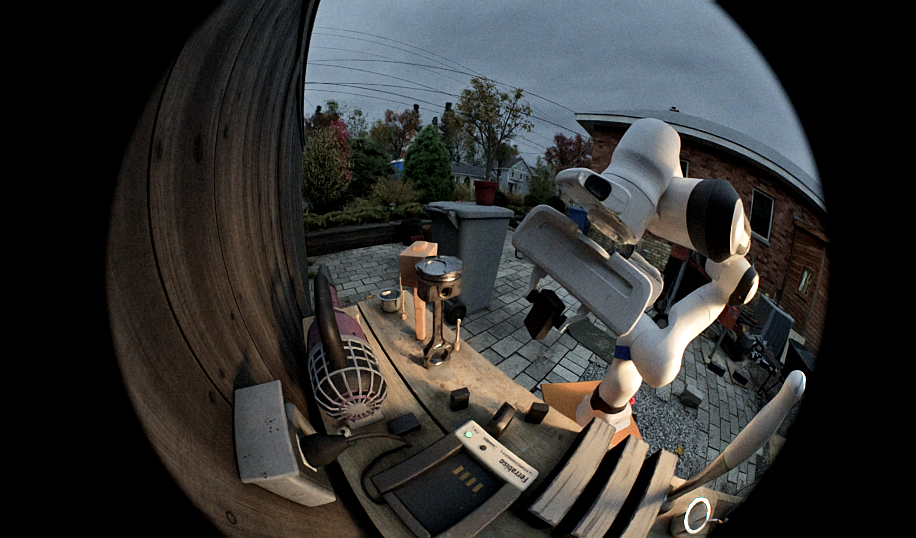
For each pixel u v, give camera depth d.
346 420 0.248
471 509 0.181
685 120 2.417
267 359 0.221
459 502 0.193
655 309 2.049
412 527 0.125
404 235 3.543
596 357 1.389
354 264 2.672
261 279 0.300
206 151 0.074
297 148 1.337
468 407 0.416
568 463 0.222
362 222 3.988
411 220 3.757
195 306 0.071
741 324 0.924
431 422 0.369
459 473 0.247
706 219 0.120
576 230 0.237
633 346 0.385
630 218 0.181
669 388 0.946
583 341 1.569
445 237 1.632
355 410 0.250
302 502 0.068
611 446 0.283
